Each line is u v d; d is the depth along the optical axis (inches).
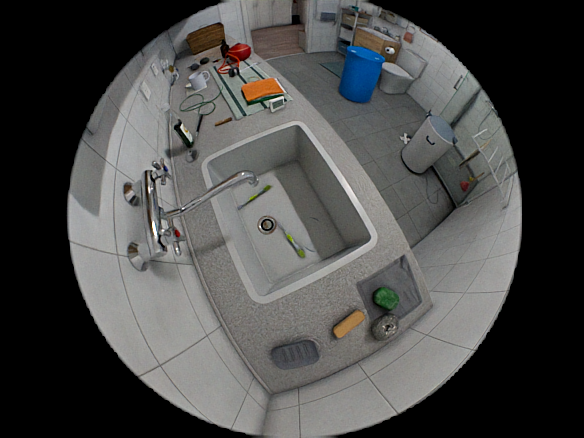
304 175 32.29
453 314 12.19
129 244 9.22
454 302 13.99
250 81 28.15
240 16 46.51
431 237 48.84
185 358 8.41
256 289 18.98
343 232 27.65
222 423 4.71
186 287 14.85
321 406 9.56
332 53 93.04
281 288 18.44
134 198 11.17
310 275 18.74
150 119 18.05
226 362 12.72
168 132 24.91
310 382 14.78
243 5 38.16
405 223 56.74
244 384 12.06
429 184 61.45
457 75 37.77
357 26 56.59
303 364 15.04
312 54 91.20
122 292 6.59
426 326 14.23
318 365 15.60
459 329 9.21
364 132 67.92
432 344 10.54
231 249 19.49
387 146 66.12
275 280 27.18
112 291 5.71
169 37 29.25
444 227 47.51
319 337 16.74
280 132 24.83
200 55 36.59
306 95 74.60
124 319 5.49
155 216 10.50
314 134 24.09
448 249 30.20
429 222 56.79
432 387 4.95
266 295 18.11
